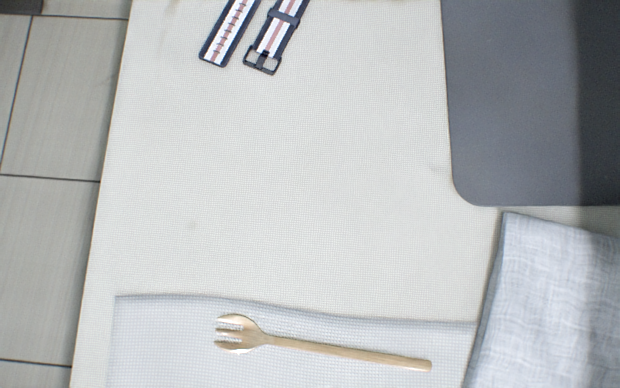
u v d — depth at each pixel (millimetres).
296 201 590
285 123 607
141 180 595
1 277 1391
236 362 555
